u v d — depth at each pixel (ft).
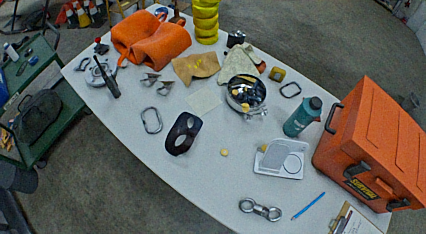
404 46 10.730
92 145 4.940
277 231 1.718
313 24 9.133
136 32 2.825
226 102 2.471
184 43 2.803
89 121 5.307
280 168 2.026
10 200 3.175
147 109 2.308
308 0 10.862
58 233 3.441
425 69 9.750
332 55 7.906
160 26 2.825
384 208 1.583
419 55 10.835
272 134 2.295
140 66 2.673
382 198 1.518
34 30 7.711
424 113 6.949
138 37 2.850
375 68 8.031
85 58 2.668
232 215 1.795
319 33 8.733
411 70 8.939
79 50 6.866
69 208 3.902
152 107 2.312
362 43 9.102
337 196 1.922
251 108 2.225
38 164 3.989
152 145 2.108
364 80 1.803
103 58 2.541
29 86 5.746
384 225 1.669
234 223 1.753
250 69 2.641
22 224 2.948
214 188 1.930
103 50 2.689
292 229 1.729
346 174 1.608
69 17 7.215
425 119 6.719
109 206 4.163
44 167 4.326
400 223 4.031
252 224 1.754
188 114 2.180
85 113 5.156
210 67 2.664
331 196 1.923
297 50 7.706
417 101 6.073
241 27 8.117
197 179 1.964
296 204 1.876
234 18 8.458
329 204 1.872
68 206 3.924
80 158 4.689
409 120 1.591
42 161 4.145
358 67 7.782
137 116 2.271
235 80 2.527
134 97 2.402
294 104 2.547
